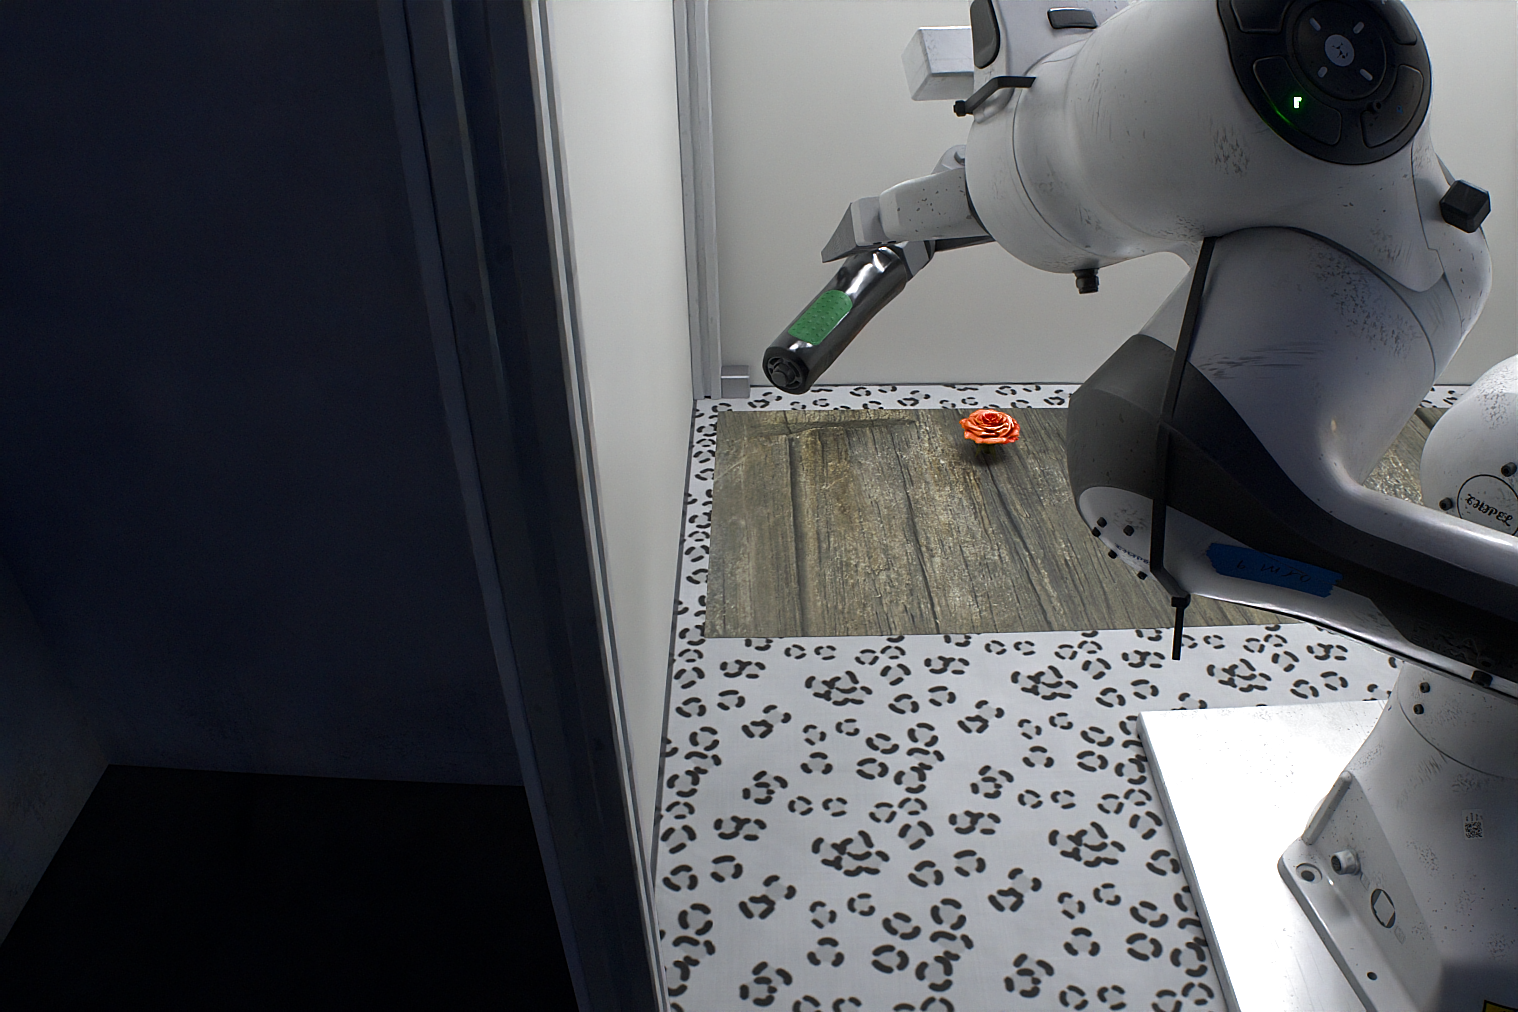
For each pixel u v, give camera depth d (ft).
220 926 5.388
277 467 5.019
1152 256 3.842
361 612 5.501
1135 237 1.365
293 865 5.717
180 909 5.462
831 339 2.063
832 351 2.068
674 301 3.304
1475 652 1.041
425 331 4.614
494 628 1.178
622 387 2.134
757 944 2.256
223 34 3.914
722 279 3.890
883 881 2.380
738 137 3.605
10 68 3.974
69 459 5.021
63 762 5.829
